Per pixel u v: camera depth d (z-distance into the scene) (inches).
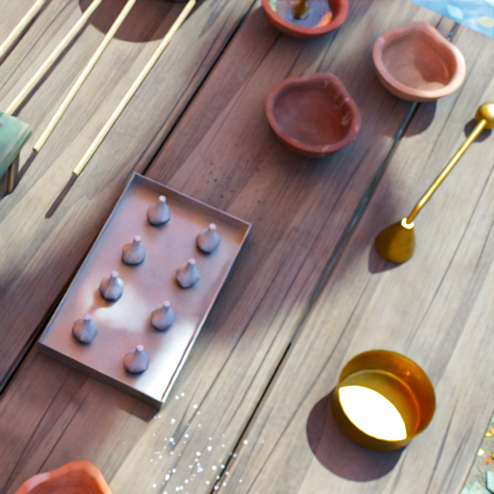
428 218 41.34
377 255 40.51
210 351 38.46
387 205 41.53
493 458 71.73
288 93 42.68
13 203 40.90
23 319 38.74
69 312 38.80
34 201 40.98
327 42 45.04
